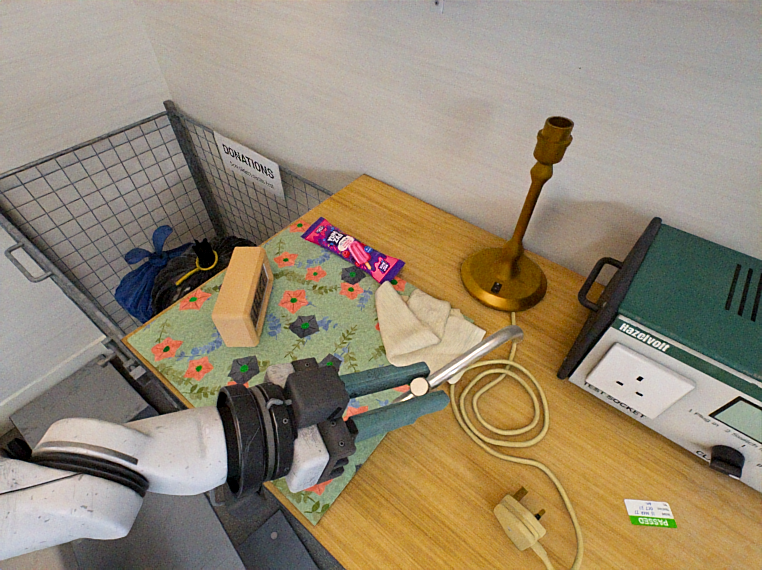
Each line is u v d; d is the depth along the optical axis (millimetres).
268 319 624
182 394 544
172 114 1294
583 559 427
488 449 495
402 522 447
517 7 538
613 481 478
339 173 993
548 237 722
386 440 506
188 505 601
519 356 590
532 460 487
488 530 443
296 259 712
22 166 1066
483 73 619
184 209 1544
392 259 681
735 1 416
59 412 1373
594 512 456
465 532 441
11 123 1034
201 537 574
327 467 261
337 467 270
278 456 246
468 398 545
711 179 517
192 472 225
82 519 189
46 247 1232
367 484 472
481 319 634
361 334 607
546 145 481
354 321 624
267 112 1030
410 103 736
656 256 496
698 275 476
